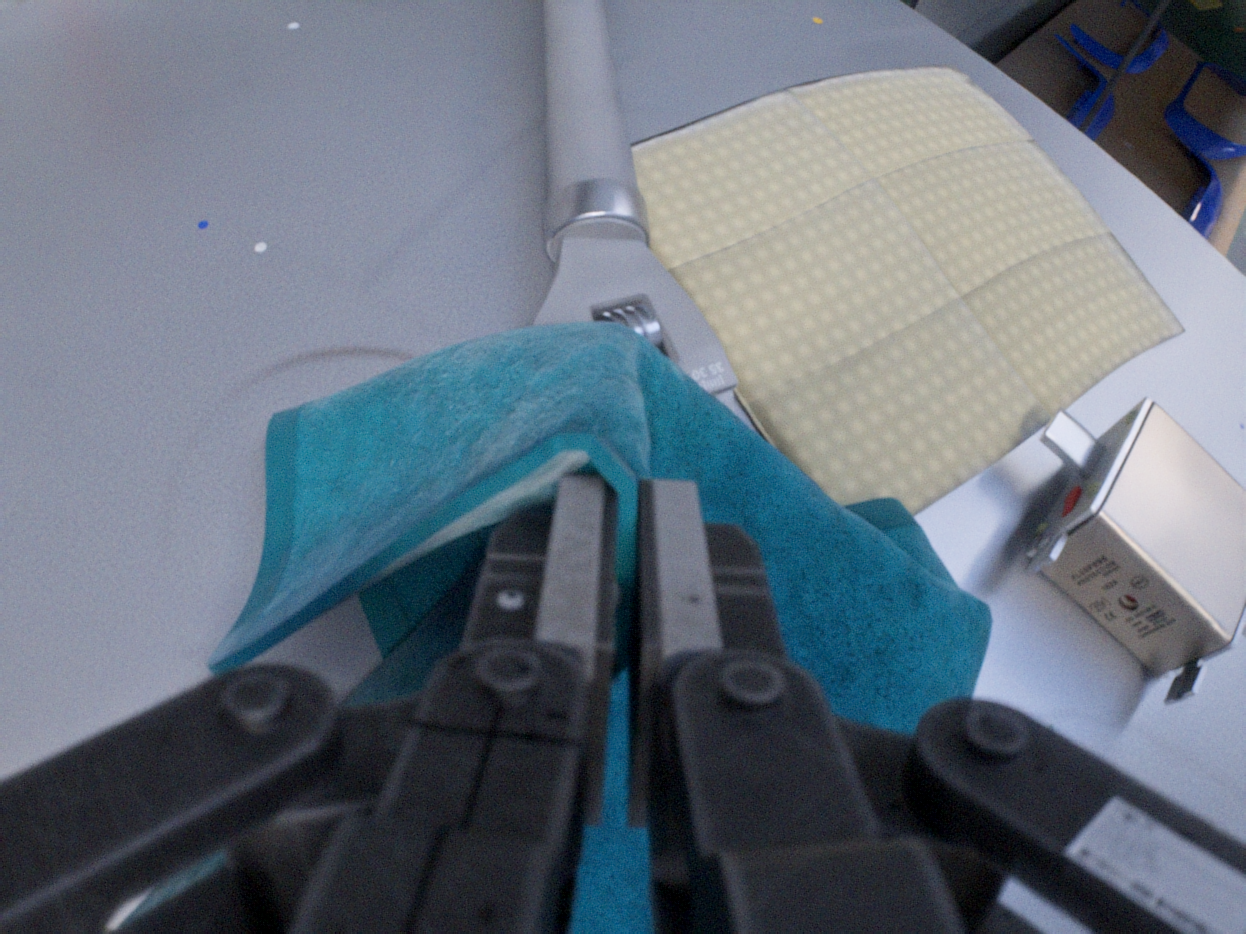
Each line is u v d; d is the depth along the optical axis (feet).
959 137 0.893
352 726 0.222
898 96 0.906
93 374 0.611
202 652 0.538
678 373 0.603
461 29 0.847
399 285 0.690
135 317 0.639
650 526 0.307
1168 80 5.440
